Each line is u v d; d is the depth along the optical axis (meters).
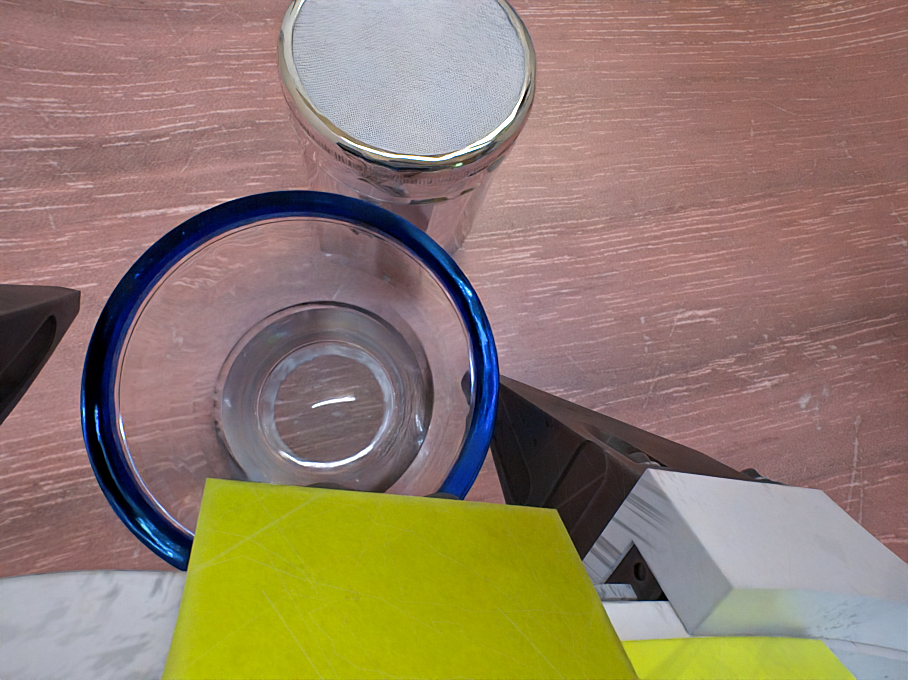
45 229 0.195
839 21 0.290
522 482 0.110
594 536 0.086
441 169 0.131
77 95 0.209
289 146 0.219
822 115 0.274
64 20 0.215
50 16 0.215
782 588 0.065
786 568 0.069
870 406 0.238
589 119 0.248
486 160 0.136
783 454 0.225
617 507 0.083
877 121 0.279
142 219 0.202
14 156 0.199
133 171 0.206
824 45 0.285
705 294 0.237
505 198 0.231
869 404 0.238
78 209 0.199
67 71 0.211
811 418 0.231
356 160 0.129
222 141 0.215
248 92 0.222
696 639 0.064
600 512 0.086
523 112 0.138
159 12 0.223
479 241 0.224
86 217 0.199
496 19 0.143
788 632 0.073
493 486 0.201
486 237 0.225
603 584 0.076
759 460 0.222
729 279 0.241
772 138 0.265
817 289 0.248
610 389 0.218
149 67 0.217
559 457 0.099
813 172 0.264
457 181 0.139
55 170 0.201
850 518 0.089
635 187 0.243
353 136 0.127
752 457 0.222
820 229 0.256
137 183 0.205
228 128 0.217
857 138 0.274
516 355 0.215
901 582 0.078
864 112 0.279
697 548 0.068
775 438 0.226
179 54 0.221
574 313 0.224
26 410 0.180
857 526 0.087
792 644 0.070
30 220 0.195
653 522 0.076
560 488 0.098
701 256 0.241
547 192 0.235
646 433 0.112
